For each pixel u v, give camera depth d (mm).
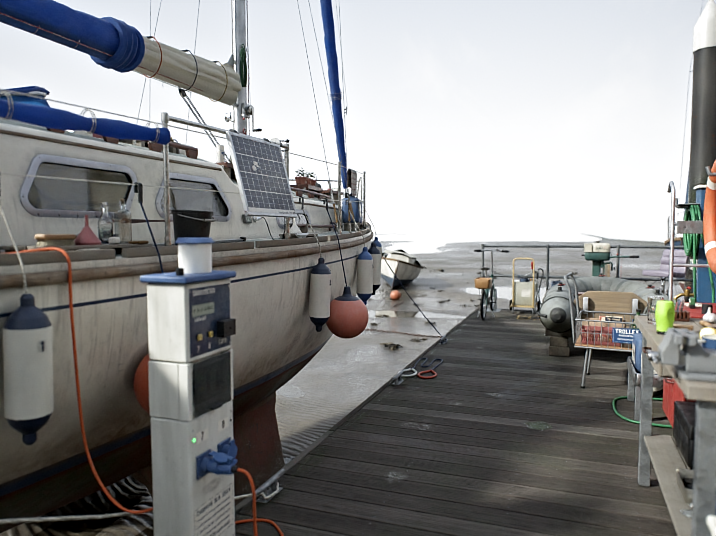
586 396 4399
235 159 3042
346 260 4690
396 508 2623
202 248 2072
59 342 2117
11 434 2070
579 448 3345
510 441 3464
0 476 2144
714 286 3776
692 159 8524
